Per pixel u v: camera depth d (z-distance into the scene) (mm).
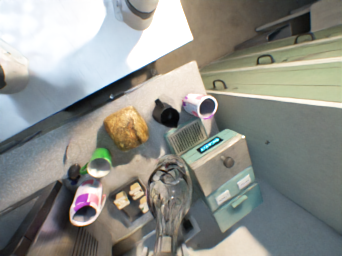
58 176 585
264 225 587
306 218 554
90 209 571
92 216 535
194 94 640
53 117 1298
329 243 478
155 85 624
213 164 441
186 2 1428
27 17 511
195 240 639
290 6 1839
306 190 503
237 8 1615
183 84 664
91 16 569
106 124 546
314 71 491
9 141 1237
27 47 530
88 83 620
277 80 546
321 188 446
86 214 550
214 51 1650
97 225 650
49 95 586
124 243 738
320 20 1234
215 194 476
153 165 715
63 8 536
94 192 560
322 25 1238
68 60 579
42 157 550
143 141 603
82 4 551
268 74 634
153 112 622
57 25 542
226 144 456
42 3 515
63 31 552
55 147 556
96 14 572
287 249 504
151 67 1468
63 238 461
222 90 694
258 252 527
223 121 767
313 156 417
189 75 663
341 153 350
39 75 561
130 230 765
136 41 641
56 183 555
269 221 592
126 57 644
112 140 586
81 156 595
